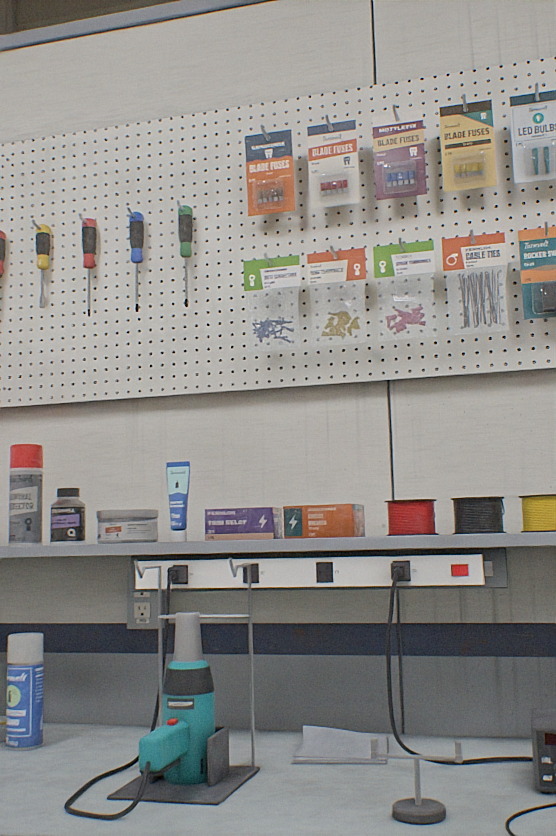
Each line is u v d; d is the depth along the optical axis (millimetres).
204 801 1267
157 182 1941
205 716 1372
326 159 1800
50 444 1962
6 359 1988
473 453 1718
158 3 4623
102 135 1992
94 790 1356
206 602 1824
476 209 1748
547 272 1658
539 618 1650
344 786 1342
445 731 1670
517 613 1662
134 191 1953
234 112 1913
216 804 1261
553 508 1503
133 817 1218
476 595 1685
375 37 1876
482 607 1680
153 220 1933
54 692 1888
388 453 1762
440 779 1367
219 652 1804
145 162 1955
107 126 2021
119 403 1930
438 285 1750
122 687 1850
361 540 1518
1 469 1987
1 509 1975
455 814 1194
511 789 1304
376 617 1729
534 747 1281
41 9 4755
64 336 1956
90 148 1996
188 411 1885
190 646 1395
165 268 1911
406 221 1783
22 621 1928
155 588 1617
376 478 1762
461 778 1369
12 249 2018
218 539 1656
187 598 1836
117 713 1846
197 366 1864
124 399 1928
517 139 1703
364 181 1816
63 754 1593
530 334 1692
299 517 1613
